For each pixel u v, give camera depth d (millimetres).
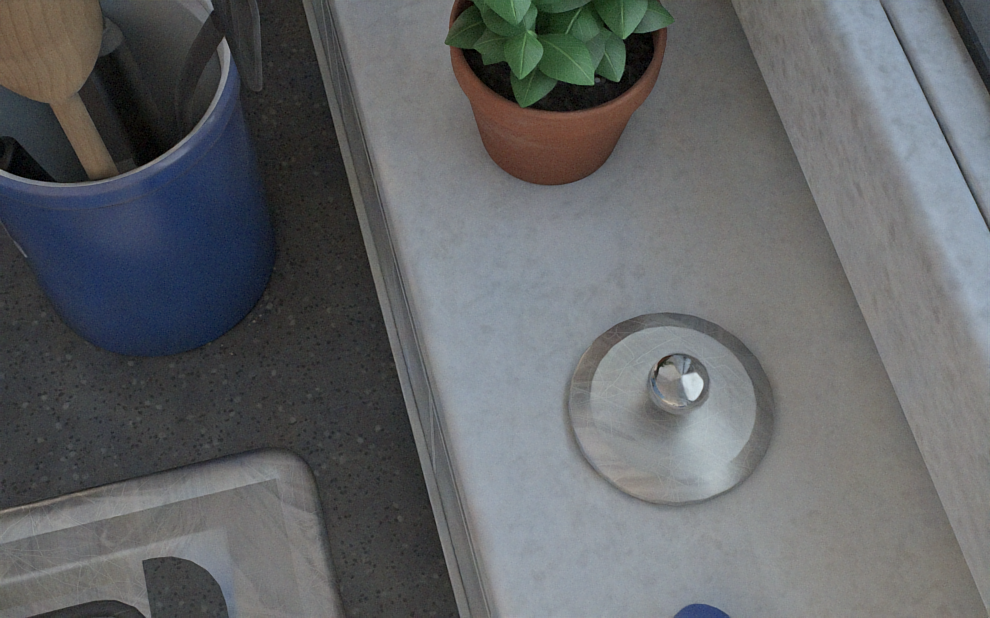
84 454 667
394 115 515
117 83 625
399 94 519
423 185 502
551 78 439
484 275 487
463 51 468
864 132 404
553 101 458
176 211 584
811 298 485
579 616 435
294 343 694
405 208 498
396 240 499
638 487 448
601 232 495
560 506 451
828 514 451
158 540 647
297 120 752
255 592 637
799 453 460
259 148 743
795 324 480
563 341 476
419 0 538
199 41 498
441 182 503
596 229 495
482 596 545
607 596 438
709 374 463
